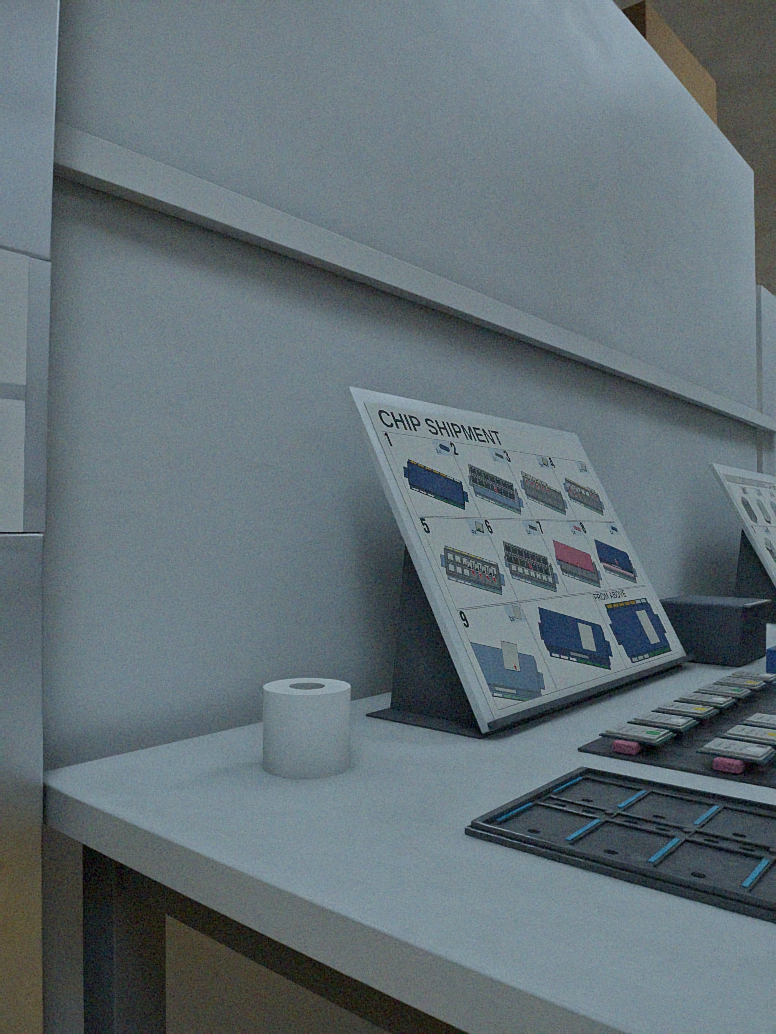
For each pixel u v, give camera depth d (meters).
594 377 1.238
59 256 0.571
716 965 0.295
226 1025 0.682
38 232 0.493
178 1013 0.644
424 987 0.309
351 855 0.398
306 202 0.763
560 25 1.166
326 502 0.782
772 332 2.050
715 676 0.896
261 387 0.719
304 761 0.521
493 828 0.418
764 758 0.525
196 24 0.663
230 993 0.686
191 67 0.660
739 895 0.338
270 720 0.532
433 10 0.922
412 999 0.313
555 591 0.804
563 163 1.167
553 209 1.141
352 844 0.412
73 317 0.580
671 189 1.504
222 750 0.586
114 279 0.606
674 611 1.005
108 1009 0.500
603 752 0.578
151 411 0.631
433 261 0.919
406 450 0.734
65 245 0.575
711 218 1.683
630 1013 0.265
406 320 0.880
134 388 0.619
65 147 0.551
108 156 0.577
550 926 0.326
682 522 1.530
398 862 0.390
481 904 0.346
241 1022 0.695
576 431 1.190
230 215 0.664
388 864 0.388
